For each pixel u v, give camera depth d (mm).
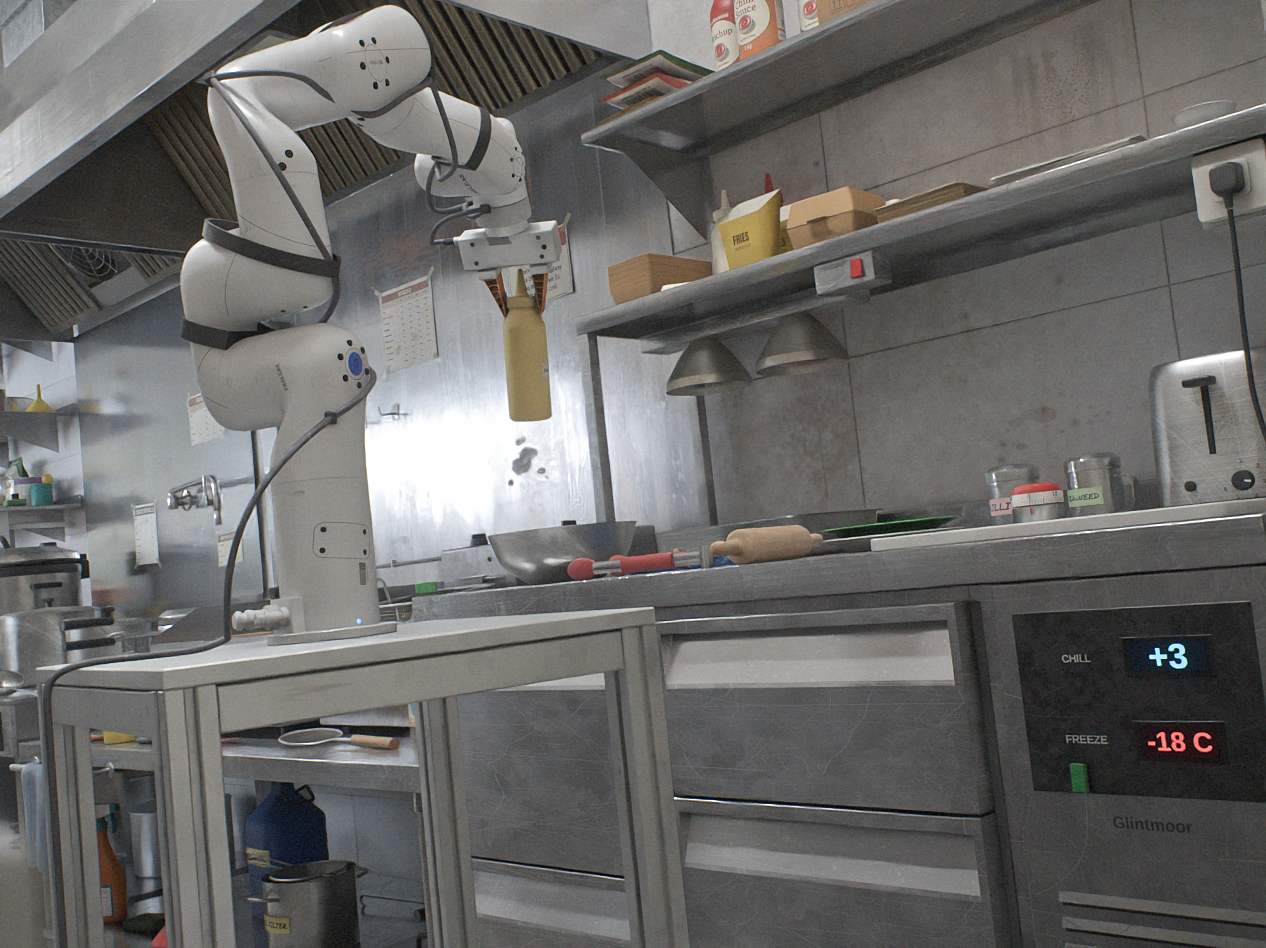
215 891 933
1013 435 1972
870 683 1331
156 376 3959
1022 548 1207
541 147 2706
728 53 2165
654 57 2176
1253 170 1419
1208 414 1471
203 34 2198
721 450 2384
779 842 1433
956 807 1261
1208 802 1097
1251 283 1725
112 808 2946
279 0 2060
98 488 4269
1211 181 1426
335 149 3061
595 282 2599
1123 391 1851
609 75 2239
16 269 4149
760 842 1451
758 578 1430
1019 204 1610
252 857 2703
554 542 1811
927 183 2070
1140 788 1137
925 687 1284
